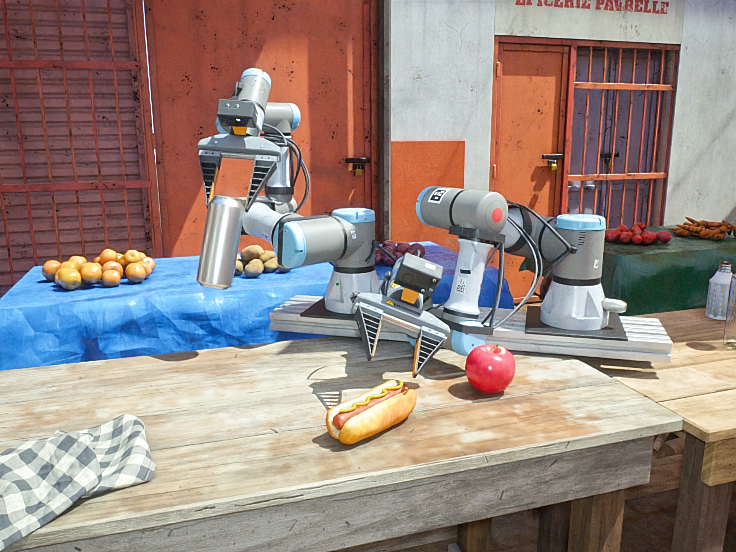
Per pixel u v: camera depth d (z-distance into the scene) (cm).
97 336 196.3
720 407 99.1
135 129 348.2
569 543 99.7
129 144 348.9
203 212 359.8
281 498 72.2
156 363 112.5
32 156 335.4
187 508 68.9
